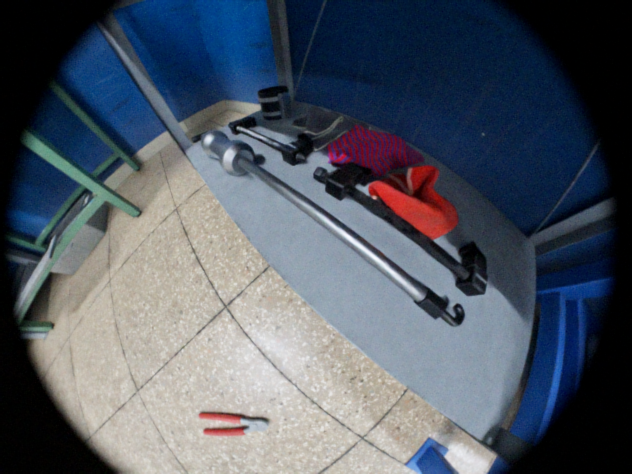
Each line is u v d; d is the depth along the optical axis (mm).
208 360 218
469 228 181
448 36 92
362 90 276
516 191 162
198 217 373
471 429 60
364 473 106
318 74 306
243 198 213
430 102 198
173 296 275
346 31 175
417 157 239
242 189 221
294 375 213
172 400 165
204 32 332
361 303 147
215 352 227
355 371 213
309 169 234
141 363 191
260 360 225
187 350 223
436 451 101
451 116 187
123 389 148
